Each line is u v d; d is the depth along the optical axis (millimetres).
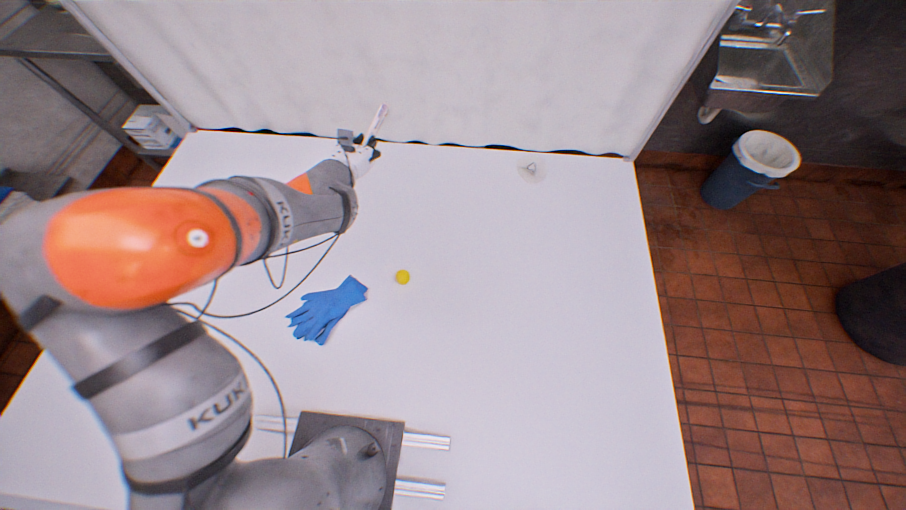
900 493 1354
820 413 1497
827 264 1845
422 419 868
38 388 908
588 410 875
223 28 987
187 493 351
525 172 1252
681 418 1495
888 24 1310
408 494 768
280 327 984
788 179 2128
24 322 311
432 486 775
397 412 876
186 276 325
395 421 836
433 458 827
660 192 2085
